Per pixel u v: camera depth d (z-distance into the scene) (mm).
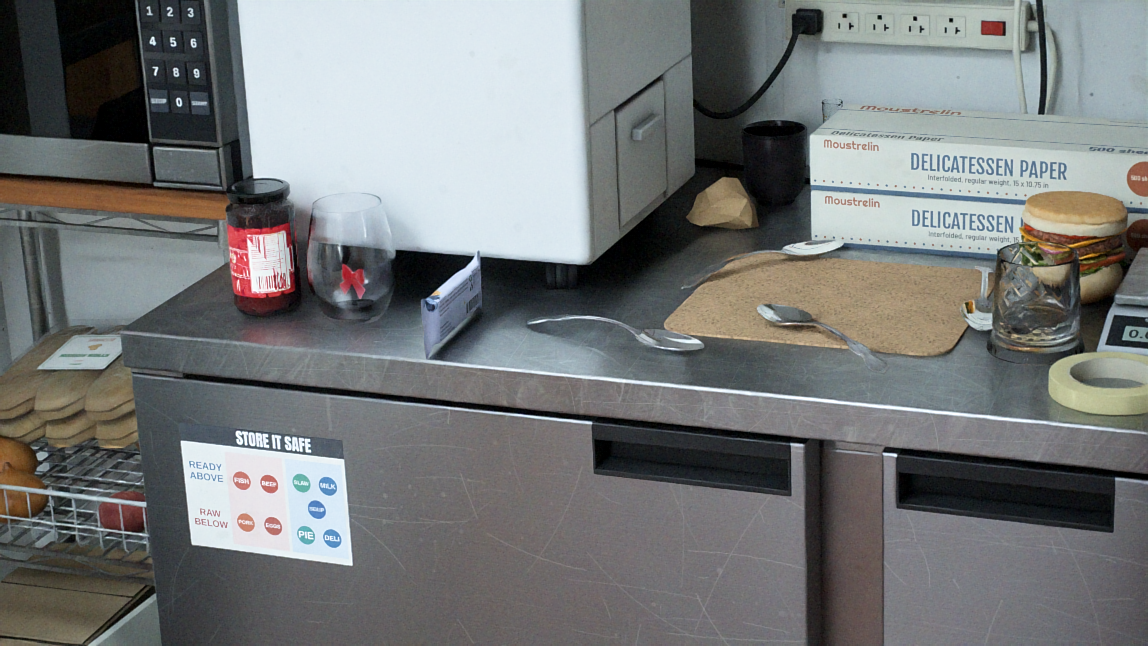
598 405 2332
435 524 2454
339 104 2526
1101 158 2515
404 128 2507
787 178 2782
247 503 2530
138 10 2668
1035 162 2543
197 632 2611
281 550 2534
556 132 2446
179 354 2491
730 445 2302
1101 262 2418
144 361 2510
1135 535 2184
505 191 2489
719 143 3018
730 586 2353
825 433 2254
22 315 3499
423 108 2492
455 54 2458
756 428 2279
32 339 3507
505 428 2387
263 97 2556
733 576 2348
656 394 2305
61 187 2817
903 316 2433
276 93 2549
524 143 2463
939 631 2287
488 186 2494
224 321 2518
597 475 2366
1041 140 2566
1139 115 2816
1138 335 2288
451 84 2471
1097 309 2437
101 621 3188
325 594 2533
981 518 2233
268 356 2452
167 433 2539
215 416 2509
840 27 2874
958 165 2576
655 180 2650
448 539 2454
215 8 2648
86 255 3423
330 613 2539
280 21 2519
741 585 2348
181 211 2767
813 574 2340
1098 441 2160
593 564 2402
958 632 2280
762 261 2614
